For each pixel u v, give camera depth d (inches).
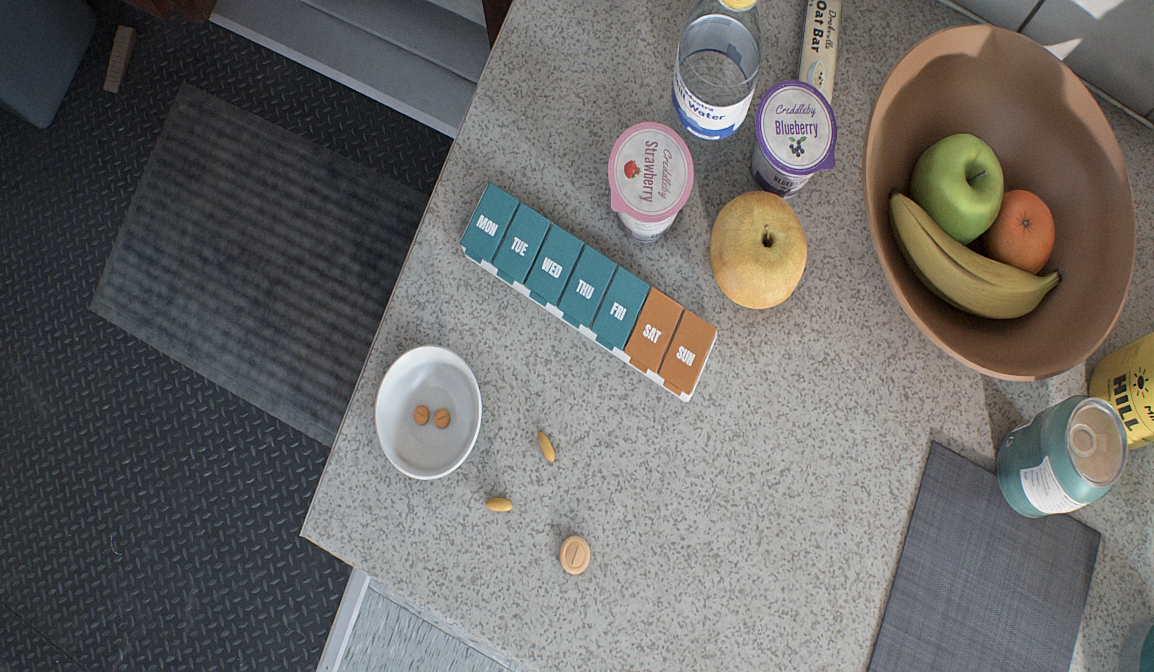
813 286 28.26
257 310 64.63
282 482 62.62
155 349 64.31
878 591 26.53
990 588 26.48
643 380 27.67
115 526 61.85
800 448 27.32
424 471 26.17
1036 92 27.17
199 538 61.80
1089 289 26.11
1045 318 26.67
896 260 27.02
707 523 26.89
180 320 64.45
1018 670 26.01
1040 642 26.16
